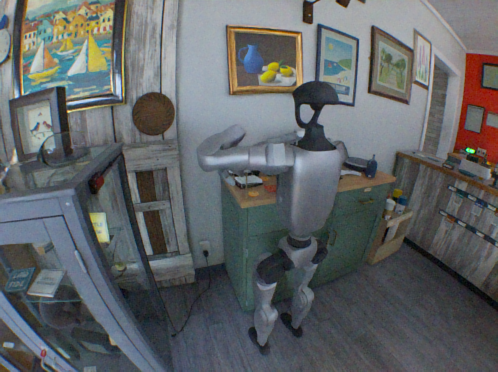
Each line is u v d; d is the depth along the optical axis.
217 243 1.443
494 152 1.956
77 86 0.715
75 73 0.686
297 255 0.721
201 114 1.086
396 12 1.273
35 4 0.421
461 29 1.525
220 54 0.995
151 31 0.779
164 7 0.749
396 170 1.922
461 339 0.803
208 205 1.308
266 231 0.976
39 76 0.596
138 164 0.982
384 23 1.276
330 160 0.605
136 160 0.971
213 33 0.933
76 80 0.701
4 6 0.320
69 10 0.536
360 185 1.100
